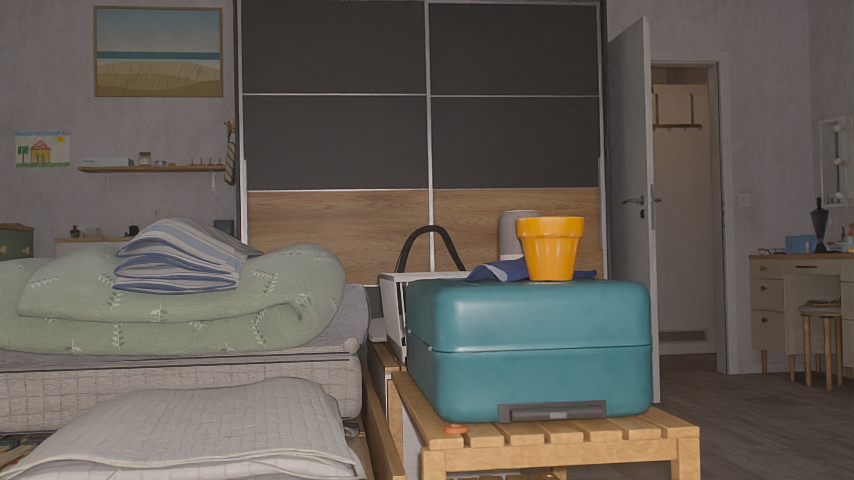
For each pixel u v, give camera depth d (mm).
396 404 2263
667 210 6157
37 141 4666
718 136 5165
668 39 5128
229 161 4314
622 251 4528
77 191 4687
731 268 5124
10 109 4655
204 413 1851
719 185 5165
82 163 4541
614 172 4629
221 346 2243
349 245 4233
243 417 1787
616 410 1545
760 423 3617
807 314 4462
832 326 4777
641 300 1556
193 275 2138
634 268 4355
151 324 2220
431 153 4292
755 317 5070
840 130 4789
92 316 2115
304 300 2172
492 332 1517
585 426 1498
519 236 1683
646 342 1557
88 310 2109
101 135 4710
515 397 1519
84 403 2287
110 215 4706
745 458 3008
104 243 4250
